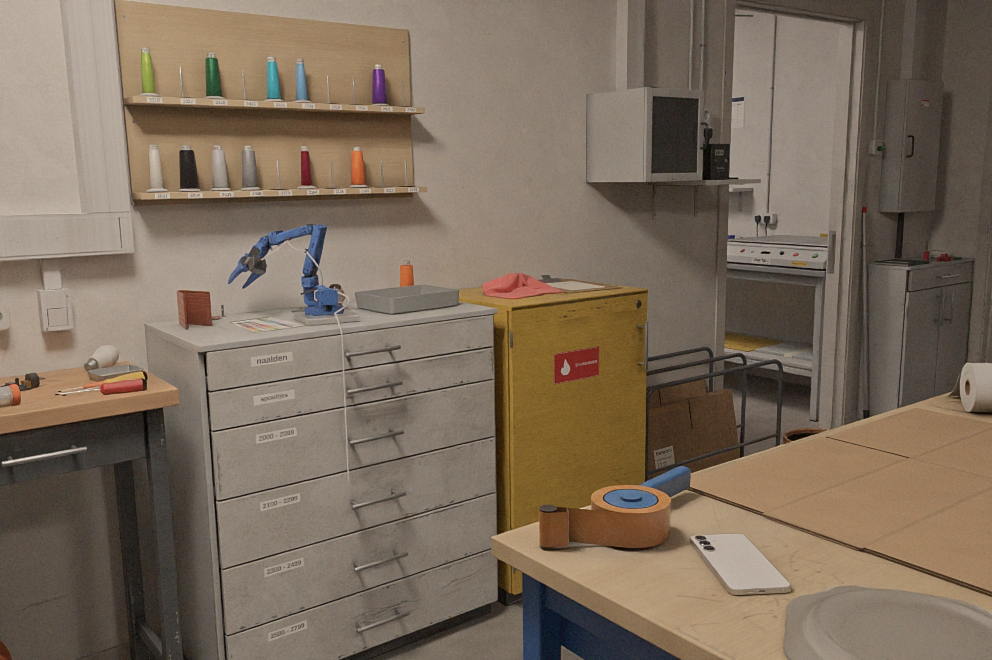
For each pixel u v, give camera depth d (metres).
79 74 2.270
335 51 2.729
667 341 3.842
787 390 5.699
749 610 1.015
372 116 2.833
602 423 2.994
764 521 1.270
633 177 3.235
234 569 2.258
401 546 2.560
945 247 5.006
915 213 4.939
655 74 3.588
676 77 3.664
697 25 3.698
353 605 2.487
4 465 1.915
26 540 2.393
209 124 2.527
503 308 2.721
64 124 2.318
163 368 2.385
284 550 2.336
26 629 2.423
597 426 2.981
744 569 1.100
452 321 2.566
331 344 2.340
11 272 2.288
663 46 3.595
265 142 2.632
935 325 4.708
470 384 2.636
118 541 2.539
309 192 2.644
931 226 5.054
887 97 4.602
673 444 3.557
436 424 2.579
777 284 5.911
